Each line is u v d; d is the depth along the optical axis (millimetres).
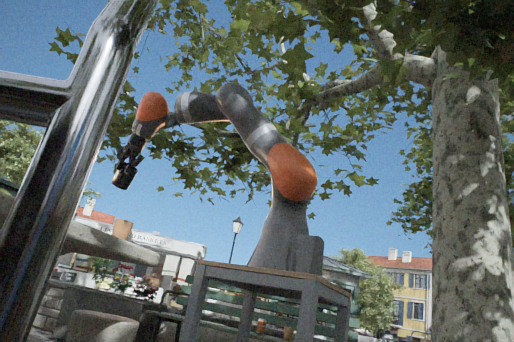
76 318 1552
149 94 1550
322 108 4564
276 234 1201
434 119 2865
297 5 2282
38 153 200
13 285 176
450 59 2137
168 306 3400
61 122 205
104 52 224
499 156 2465
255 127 1356
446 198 2447
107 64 224
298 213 1292
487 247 2166
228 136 4194
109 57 225
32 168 197
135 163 1540
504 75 2319
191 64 7104
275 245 1179
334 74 4339
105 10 248
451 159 2513
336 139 3767
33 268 183
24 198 190
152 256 1405
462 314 2086
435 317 2274
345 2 2049
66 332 3142
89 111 212
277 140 1327
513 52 1943
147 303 3044
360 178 4109
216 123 4645
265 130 1352
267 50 3552
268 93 8957
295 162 1240
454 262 2231
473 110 2556
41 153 199
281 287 1012
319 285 989
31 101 213
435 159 2713
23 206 188
